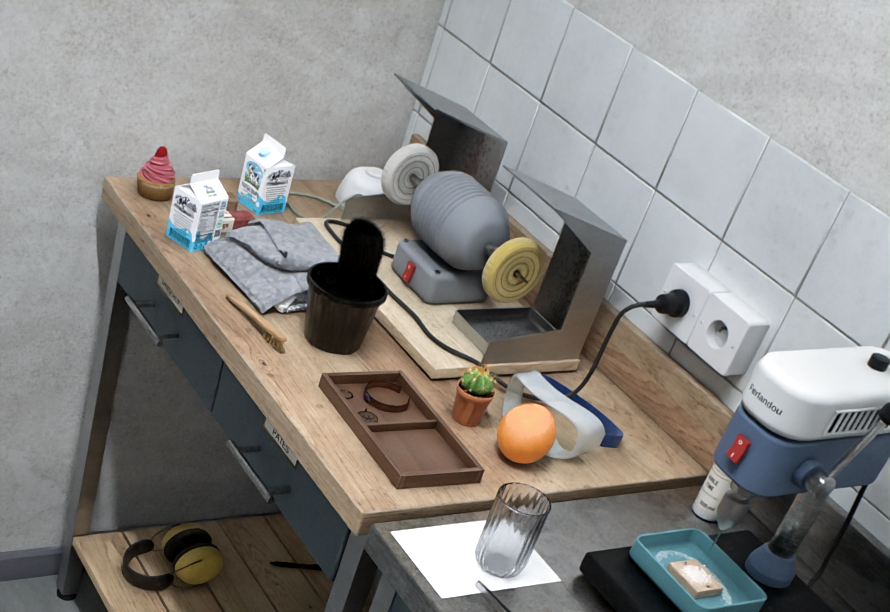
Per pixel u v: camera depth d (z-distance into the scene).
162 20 2.226
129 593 2.660
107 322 2.465
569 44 2.159
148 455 2.824
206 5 2.241
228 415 2.088
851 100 1.734
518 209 2.313
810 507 1.676
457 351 2.046
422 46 2.461
